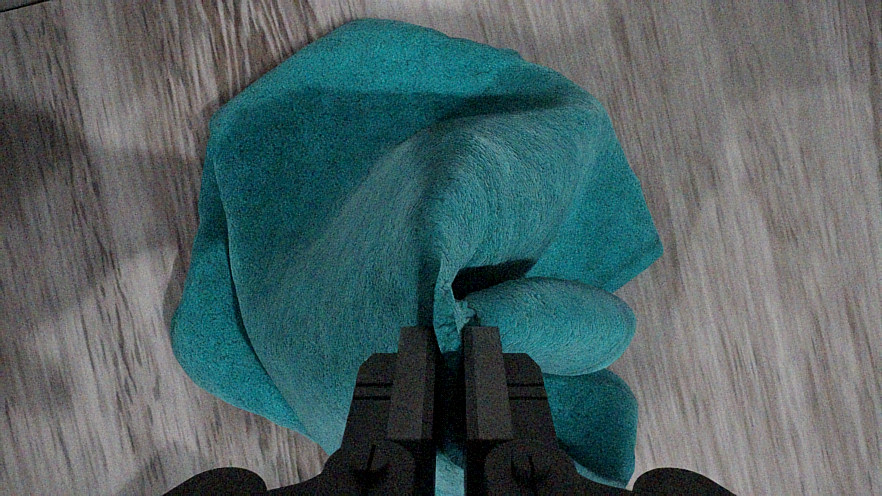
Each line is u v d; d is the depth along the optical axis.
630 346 0.270
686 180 0.271
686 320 0.270
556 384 0.261
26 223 0.269
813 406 0.270
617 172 0.260
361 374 0.119
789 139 0.272
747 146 0.272
